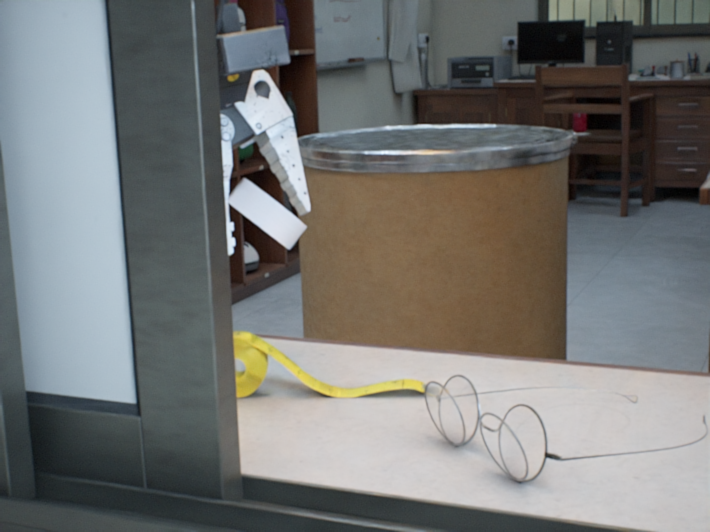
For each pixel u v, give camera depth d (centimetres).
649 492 54.9
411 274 207.0
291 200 76.1
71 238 51.3
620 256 541.1
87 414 52.5
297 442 63.2
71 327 52.4
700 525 51.2
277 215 71.3
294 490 51.6
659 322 421.5
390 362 77.6
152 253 49.1
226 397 50.1
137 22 47.0
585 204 697.3
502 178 205.2
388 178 204.3
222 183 48.8
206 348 49.0
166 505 50.9
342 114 665.3
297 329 428.9
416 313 208.4
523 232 209.7
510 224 207.8
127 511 51.9
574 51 736.1
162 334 49.8
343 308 215.2
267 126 73.9
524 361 76.8
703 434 62.3
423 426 65.0
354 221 209.4
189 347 49.4
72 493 52.9
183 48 46.4
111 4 47.3
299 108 535.8
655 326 416.2
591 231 607.6
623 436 62.4
